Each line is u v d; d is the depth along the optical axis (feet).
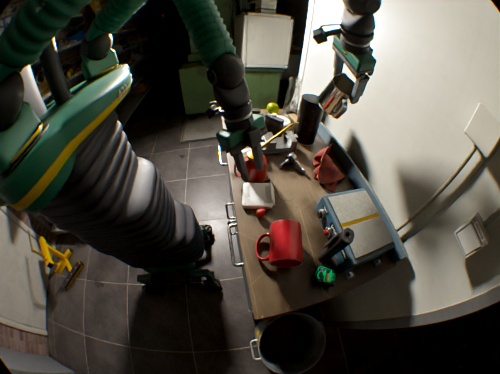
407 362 1.769
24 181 0.346
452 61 0.469
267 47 4.597
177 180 5.532
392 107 1.271
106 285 3.168
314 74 2.512
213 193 5.255
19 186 0.323
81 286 2.934
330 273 1.180
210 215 4.773
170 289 3.425
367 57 0.776
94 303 2.761
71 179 0.828
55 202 0.844
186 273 2.918
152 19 11.527
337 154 2.192
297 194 1.830
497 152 0.312
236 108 1.047
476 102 0.402
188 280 2.852
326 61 2.099
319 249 1.444
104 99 0.774
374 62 0.772
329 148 1.909
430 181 0.990
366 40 0.666
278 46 4.603
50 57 0.441
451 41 0.380
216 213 4.822
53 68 0.515
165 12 14.843
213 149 6.568
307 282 1.259
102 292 3.019
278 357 2.328
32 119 0.419
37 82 1.822
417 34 0.655
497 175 0.332
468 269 0.521
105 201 1.182
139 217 1.494
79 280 3.022
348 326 2.093
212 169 5.891
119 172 1.394
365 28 0.582
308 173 2.034
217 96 0.986
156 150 6.512
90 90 0.786
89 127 0.707
